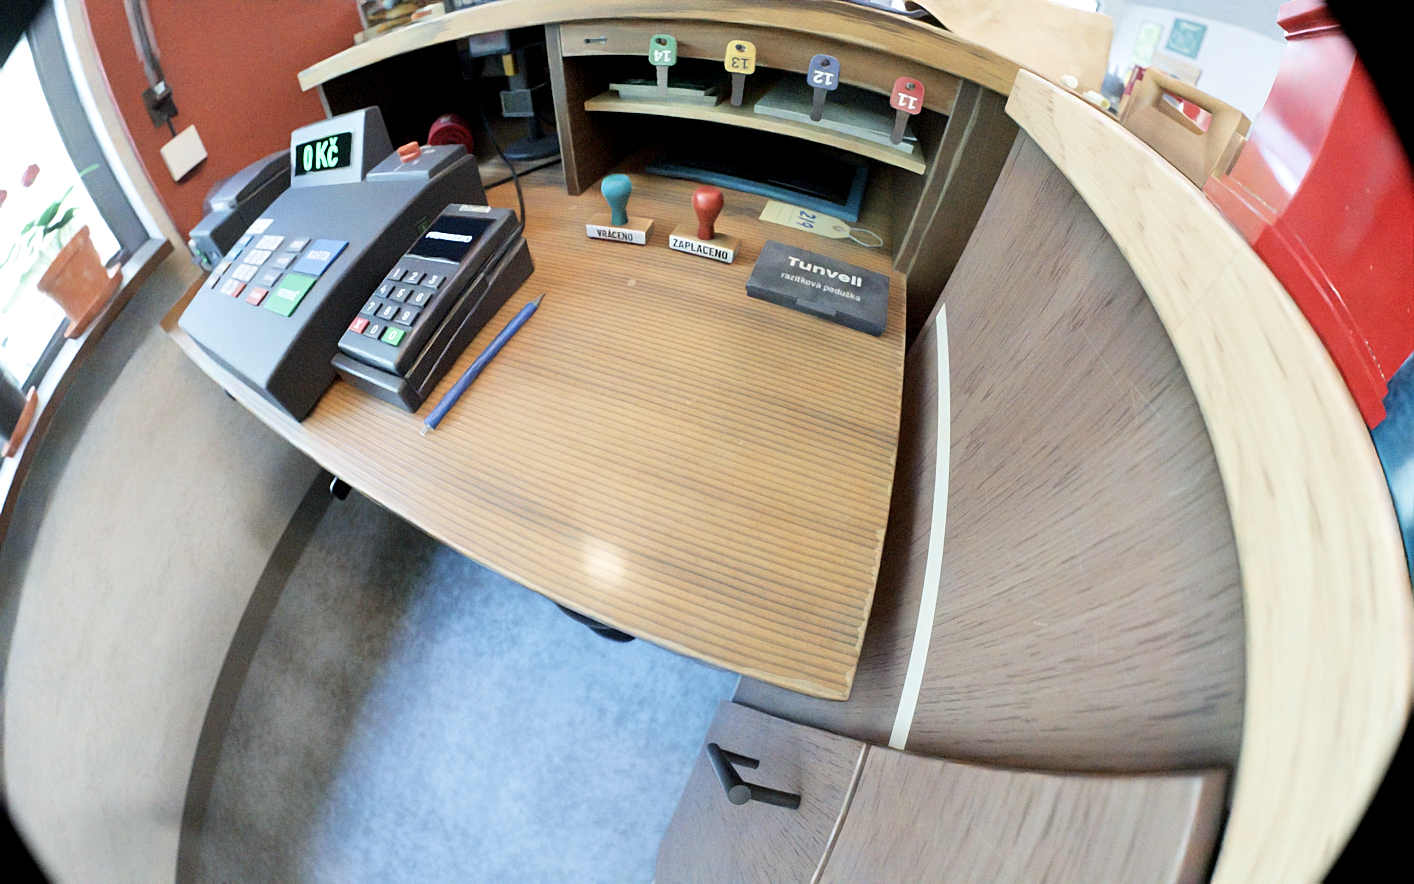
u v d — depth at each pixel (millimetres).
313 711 673
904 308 335
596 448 257
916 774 106
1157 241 68
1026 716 90
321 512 938
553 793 664
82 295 195
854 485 247
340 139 297
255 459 697
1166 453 70
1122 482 87
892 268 362
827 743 191
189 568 524
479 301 290
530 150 477
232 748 549
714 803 360
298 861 432
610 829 630
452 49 490
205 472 561
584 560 221
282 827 474
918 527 243
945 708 136
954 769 90
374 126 299
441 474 244
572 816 640
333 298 252
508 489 241
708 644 200
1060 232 141
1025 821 53
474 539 224
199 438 535
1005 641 120
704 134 505
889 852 91
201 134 298
